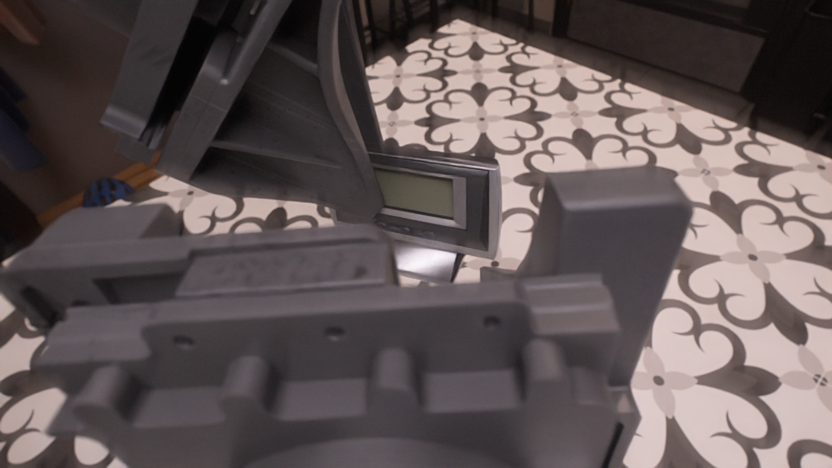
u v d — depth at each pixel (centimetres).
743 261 52.6
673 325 48.2
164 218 7.9
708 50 210.7
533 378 5.7
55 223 7.8
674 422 42.0
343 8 16.7
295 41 12.9
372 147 19.6
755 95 206.3
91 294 7.1
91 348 6.4
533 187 63.2
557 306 6.2
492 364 6.4
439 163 18.1
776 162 62.3
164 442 6.7
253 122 15.6
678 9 209.9
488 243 19.3
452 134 72.4
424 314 5.7
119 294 7.4
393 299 5.7
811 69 167.2
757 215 56.7
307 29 13.1
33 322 7.5
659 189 7.0
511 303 5.6
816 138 106.8
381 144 20.1
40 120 171.9
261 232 6.9
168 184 70.3
